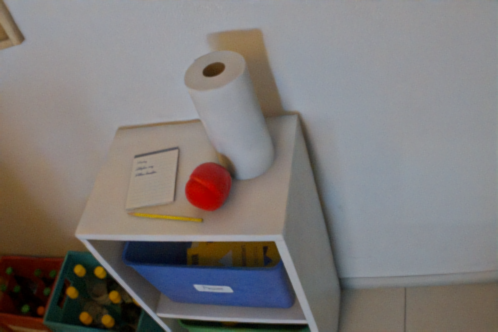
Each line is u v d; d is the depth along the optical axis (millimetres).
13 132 1279
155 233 947
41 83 1115
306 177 1117
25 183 1471
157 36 968
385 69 946
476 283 1518
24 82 1120
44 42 1014
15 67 1084
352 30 890
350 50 926
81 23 963
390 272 1541
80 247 1741
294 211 977
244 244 1337
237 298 1181
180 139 1103
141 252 1191
